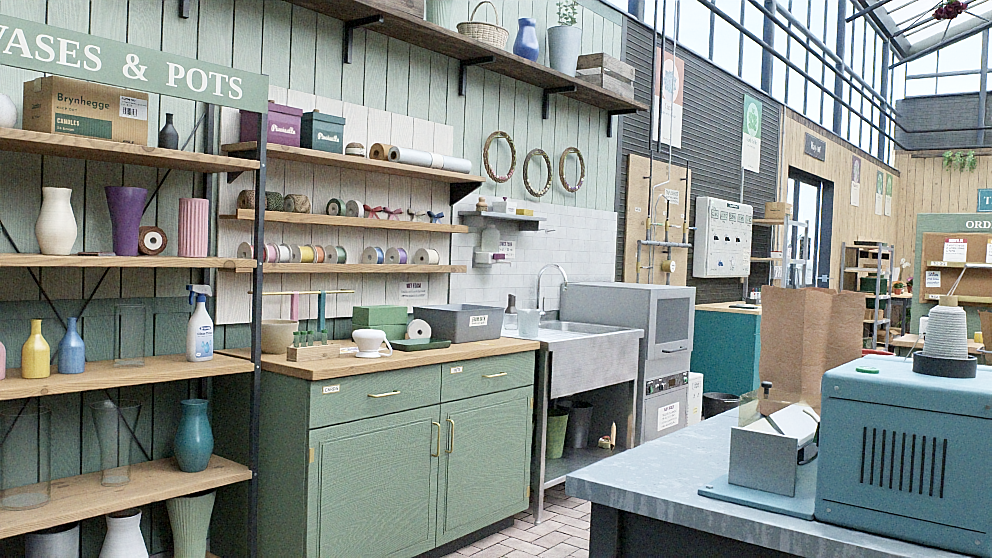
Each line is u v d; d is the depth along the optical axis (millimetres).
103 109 2276
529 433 3622
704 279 6695
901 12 11912
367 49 3459
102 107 2273
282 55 3099
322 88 3269
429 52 3782
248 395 2780
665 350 4589
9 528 2045
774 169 8049
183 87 2380
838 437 1216
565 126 4795
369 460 2798
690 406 5594
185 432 2587
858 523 1198
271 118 2824
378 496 2844
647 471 1504
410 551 3005
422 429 3018
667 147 5968
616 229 5353
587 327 4604
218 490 2905
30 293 2393
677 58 6007
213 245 2899
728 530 1267
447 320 3406
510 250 4375
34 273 2399
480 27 3761
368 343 2857
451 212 3968
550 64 4467
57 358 2468
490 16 4146
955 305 1228
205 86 2440
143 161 2492
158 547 2780
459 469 3214
